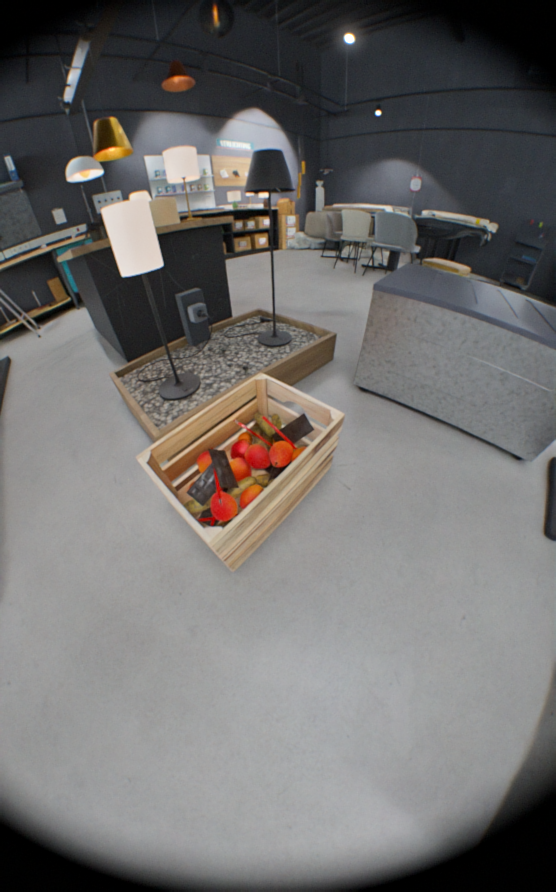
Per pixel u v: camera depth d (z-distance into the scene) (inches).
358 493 28.53
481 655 14.68
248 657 17.72
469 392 28.94
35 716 12.33
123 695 15.01
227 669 17.04
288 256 155.05
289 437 29.57
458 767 8.94
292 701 14.95
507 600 17.35
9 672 14.59
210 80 81.08
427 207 135.47
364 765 10.70
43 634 17.92
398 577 21.34
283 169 23.94
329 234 131.62
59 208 86.16
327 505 27.84
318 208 191.95
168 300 53.81
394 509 26.57
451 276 36.57
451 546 22.54
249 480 27.02
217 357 43.45
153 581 22.72
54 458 35.53
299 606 20.62
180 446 25.52
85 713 13.44
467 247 133.11
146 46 52.93
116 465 33.84
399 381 35.66
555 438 22.95
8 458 36.21
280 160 23.18
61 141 66.18
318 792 9.68
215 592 21.96
